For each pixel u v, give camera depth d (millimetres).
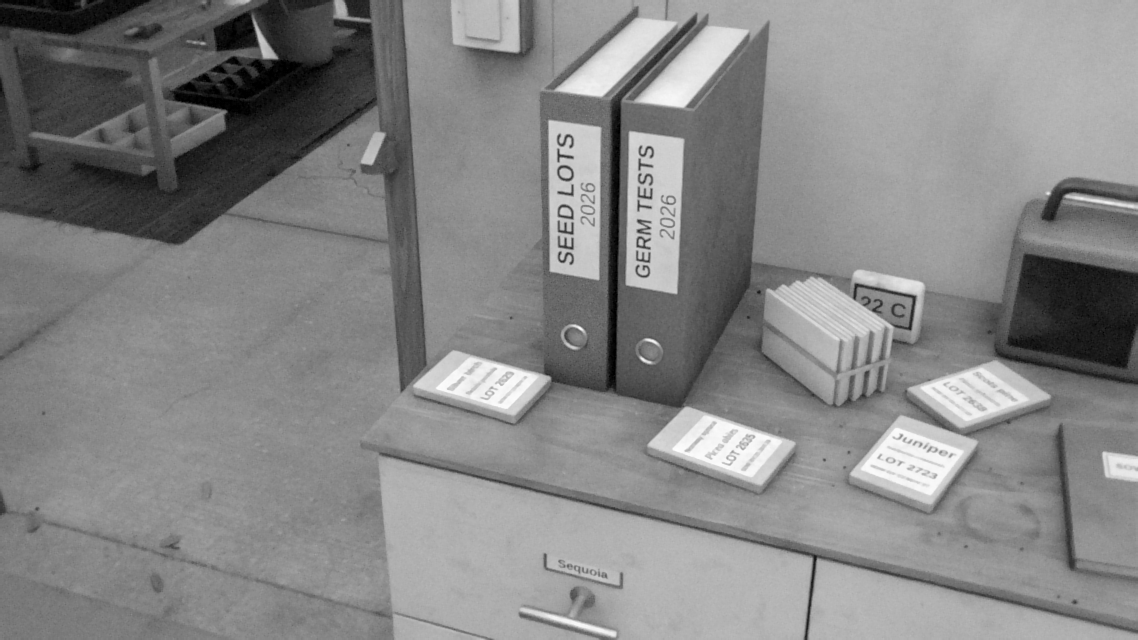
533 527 1280
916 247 1545
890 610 1171
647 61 1300
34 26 3913
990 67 1418
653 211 1249
